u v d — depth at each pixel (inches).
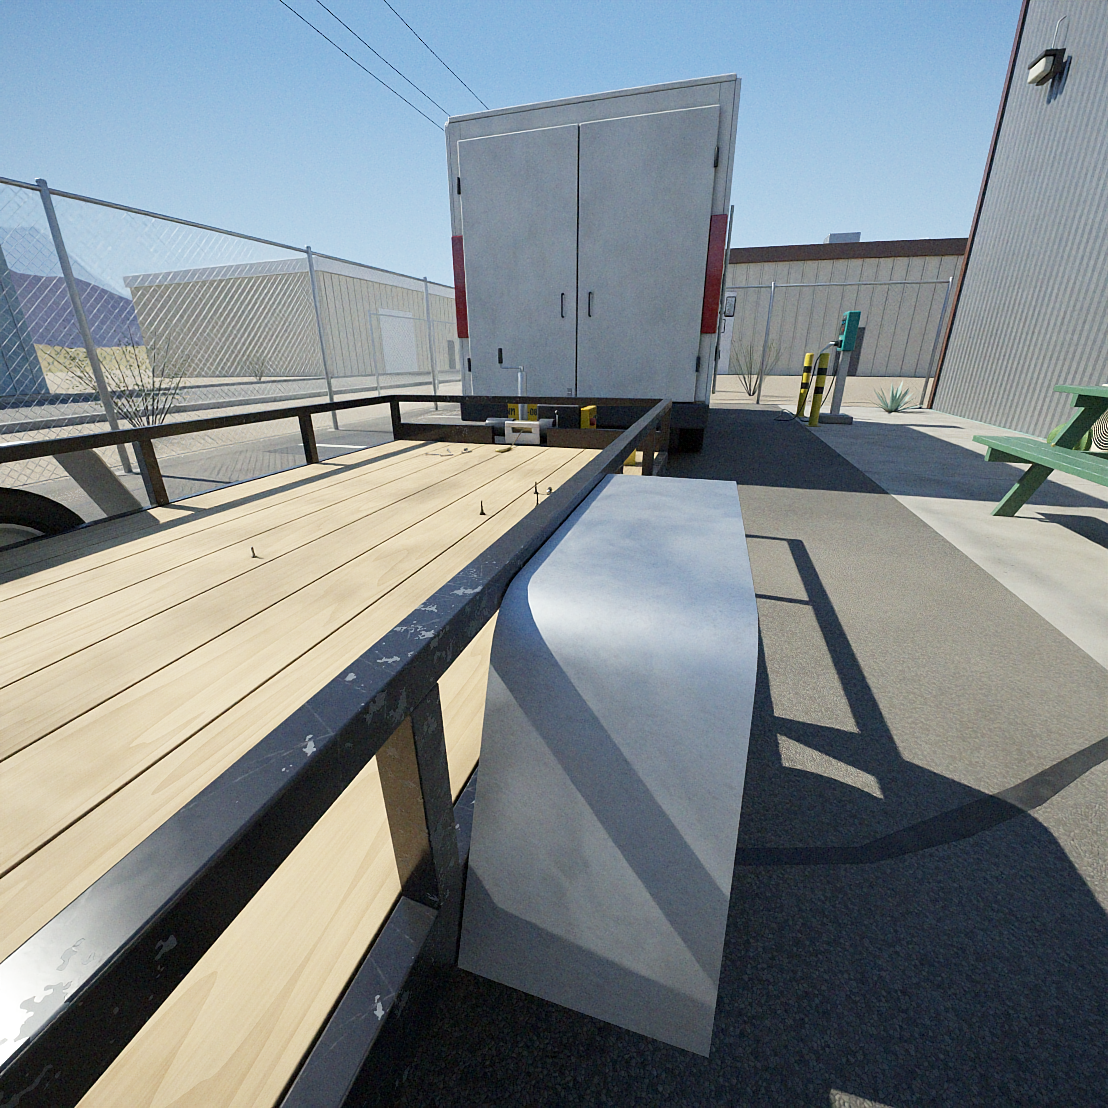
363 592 40.23
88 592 40.45
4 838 19.27
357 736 11.39
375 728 12.06
